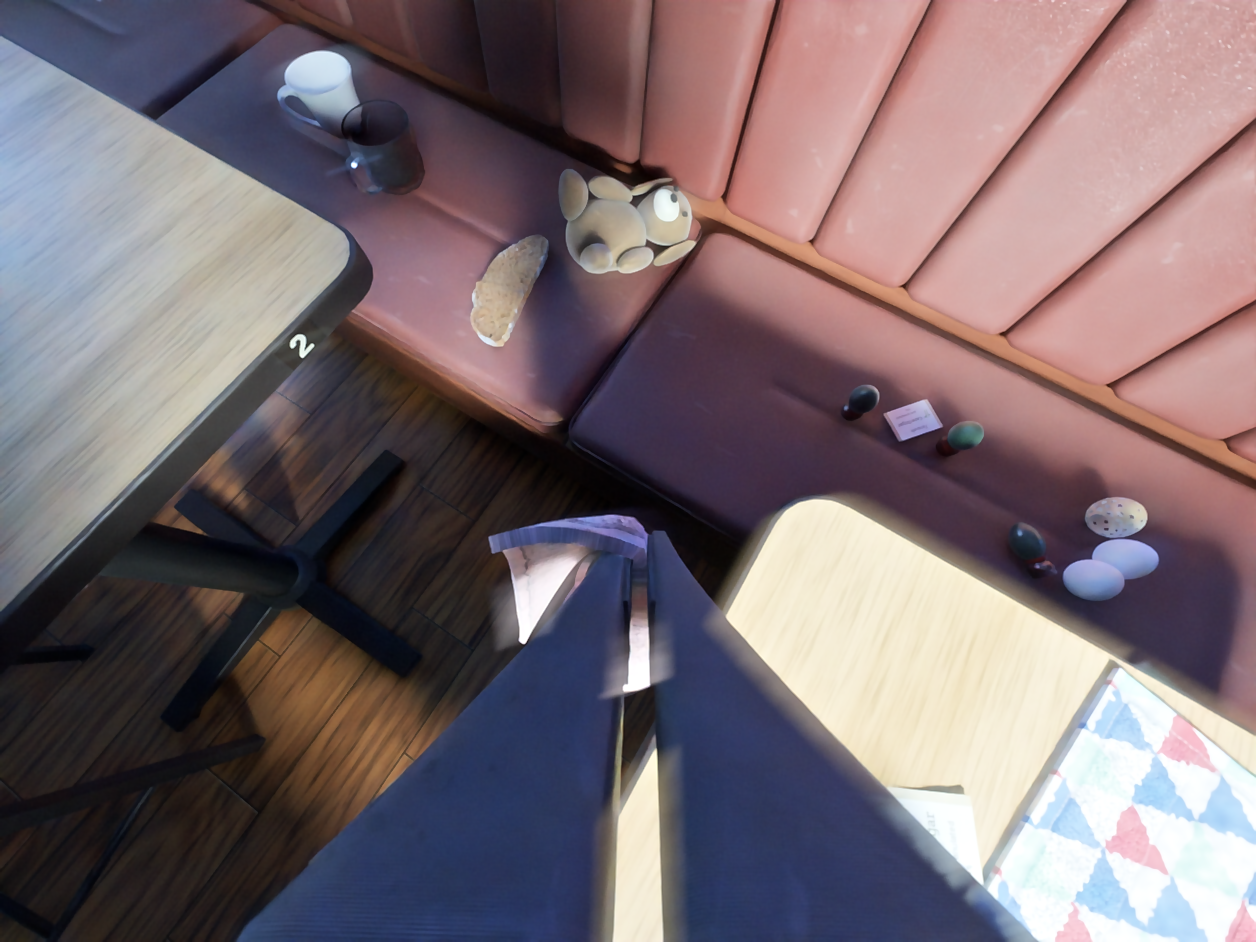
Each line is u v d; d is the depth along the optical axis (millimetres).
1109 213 500
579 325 672
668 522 844
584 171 764
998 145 506
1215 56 390
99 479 306
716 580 1016
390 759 905
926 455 622
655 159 727
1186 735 263
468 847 53
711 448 616
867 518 304
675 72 617
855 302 690
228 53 849
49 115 406
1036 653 280
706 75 601
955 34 459
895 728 266
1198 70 400
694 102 633
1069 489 607
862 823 55
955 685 274
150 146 397
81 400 323
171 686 940
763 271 705
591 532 117
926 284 657
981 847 249
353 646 967
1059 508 602
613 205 648
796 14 510
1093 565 533
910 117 525
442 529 1044
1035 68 449
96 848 856
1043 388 652
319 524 993
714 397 641
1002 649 280
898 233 625
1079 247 535
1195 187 457
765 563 294
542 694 74
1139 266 520
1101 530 585
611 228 641
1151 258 509
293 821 872
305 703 933
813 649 279
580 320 675
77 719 920
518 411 650
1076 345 614
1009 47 447
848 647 279
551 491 1074
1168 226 484
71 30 860
